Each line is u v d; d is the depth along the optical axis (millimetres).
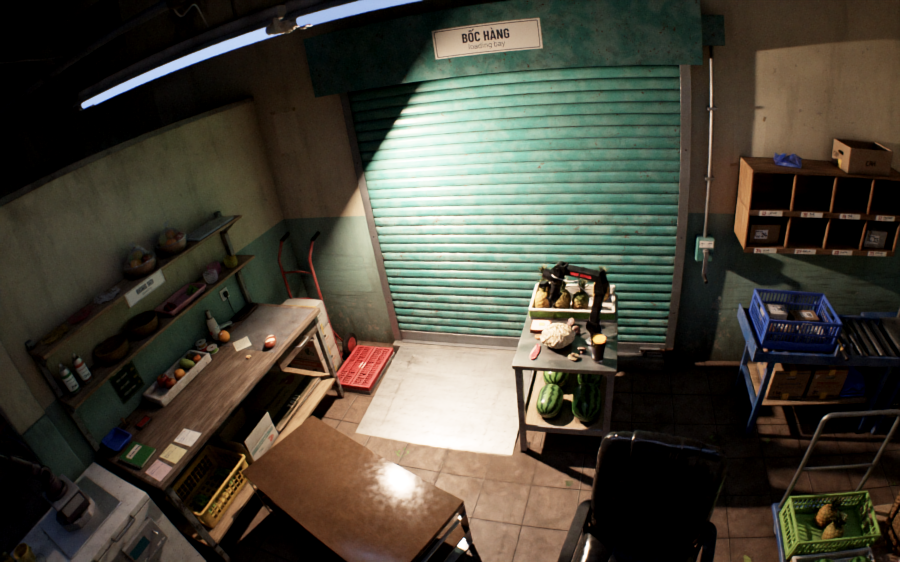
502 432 3073
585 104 2713
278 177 3724
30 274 1803
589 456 2781
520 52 2395
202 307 3044
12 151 5038
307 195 3723
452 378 3586
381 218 3559
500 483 2714
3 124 4842
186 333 2895
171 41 3376
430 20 2443
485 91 2856
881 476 1964
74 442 1990
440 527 2029
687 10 2005
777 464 2342
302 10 1154
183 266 2873
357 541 1996
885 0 1744
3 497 2608
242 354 2866
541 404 2790
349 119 3204
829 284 2723
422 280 3719
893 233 2177
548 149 2926
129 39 3486
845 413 1565
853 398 2302
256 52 3221
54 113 4308
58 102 4125
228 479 2466
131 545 1664
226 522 2353
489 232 3337
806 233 2586
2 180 5530
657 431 2843
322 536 2032
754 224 2529
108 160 2252
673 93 2501
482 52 2454
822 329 2299
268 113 3456
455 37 2453
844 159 2152
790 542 1653
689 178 2693
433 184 3286
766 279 2885
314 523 2106
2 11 3071
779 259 2786
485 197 3219
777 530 1807
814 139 2345
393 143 3221
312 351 3705
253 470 2457
